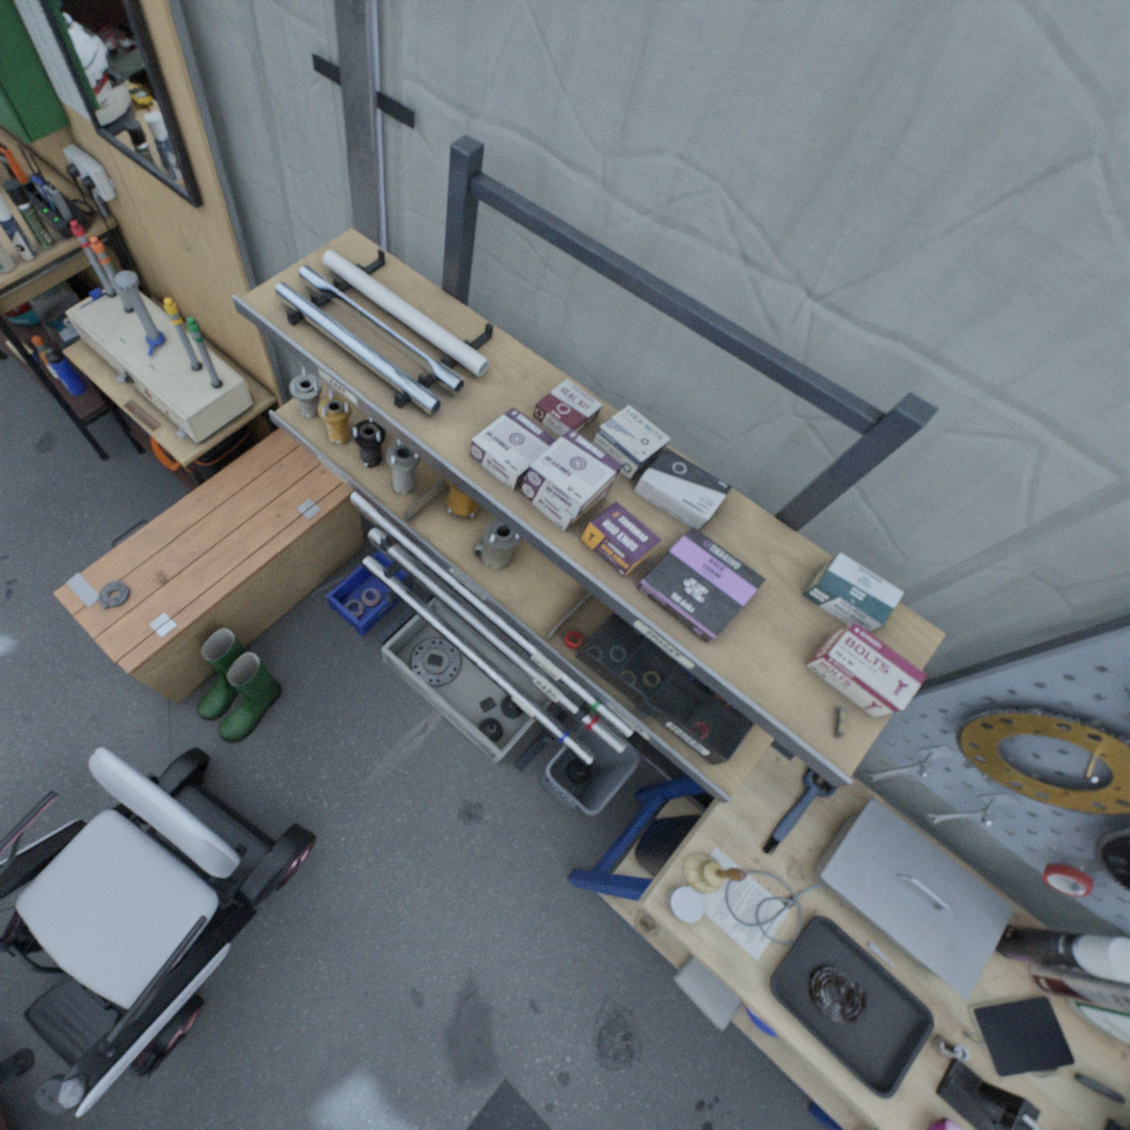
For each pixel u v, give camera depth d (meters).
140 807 1.304
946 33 0.532
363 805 2.090
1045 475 0.707
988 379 0.685
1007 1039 1.079
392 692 2.251
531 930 1.944
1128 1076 1.067
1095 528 0.712
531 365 1.021
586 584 0.866
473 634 2.166
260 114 1.298
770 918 1.158
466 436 0.959
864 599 0.810
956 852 1.296
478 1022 1.843
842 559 0.834
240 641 2.217
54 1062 1.788
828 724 0.783
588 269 0.954
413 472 1.220
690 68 0.676
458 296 1.083
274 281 1.092
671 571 0.834
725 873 1.082
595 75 0.755
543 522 0.898
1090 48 0.483
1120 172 0.515
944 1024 1.094
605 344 1.031
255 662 2.003
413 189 1.097
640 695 1.055
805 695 0.798
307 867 2.009
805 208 0.696
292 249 1.555
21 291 1.983
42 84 1.641
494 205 0.898
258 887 1.741
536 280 1.047
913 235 0.639
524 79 0.828
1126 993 0.975
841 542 0.979
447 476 0.944
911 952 1.071
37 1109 1.744
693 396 0.984
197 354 1.961
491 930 1.943
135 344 1.974
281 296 1.039
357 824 2.065
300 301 1.022
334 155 1.187
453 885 1.993
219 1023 1.833
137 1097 1.758
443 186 1.039
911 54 0.555
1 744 2.155
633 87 0.734
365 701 2.236
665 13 0.659
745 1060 1.814
